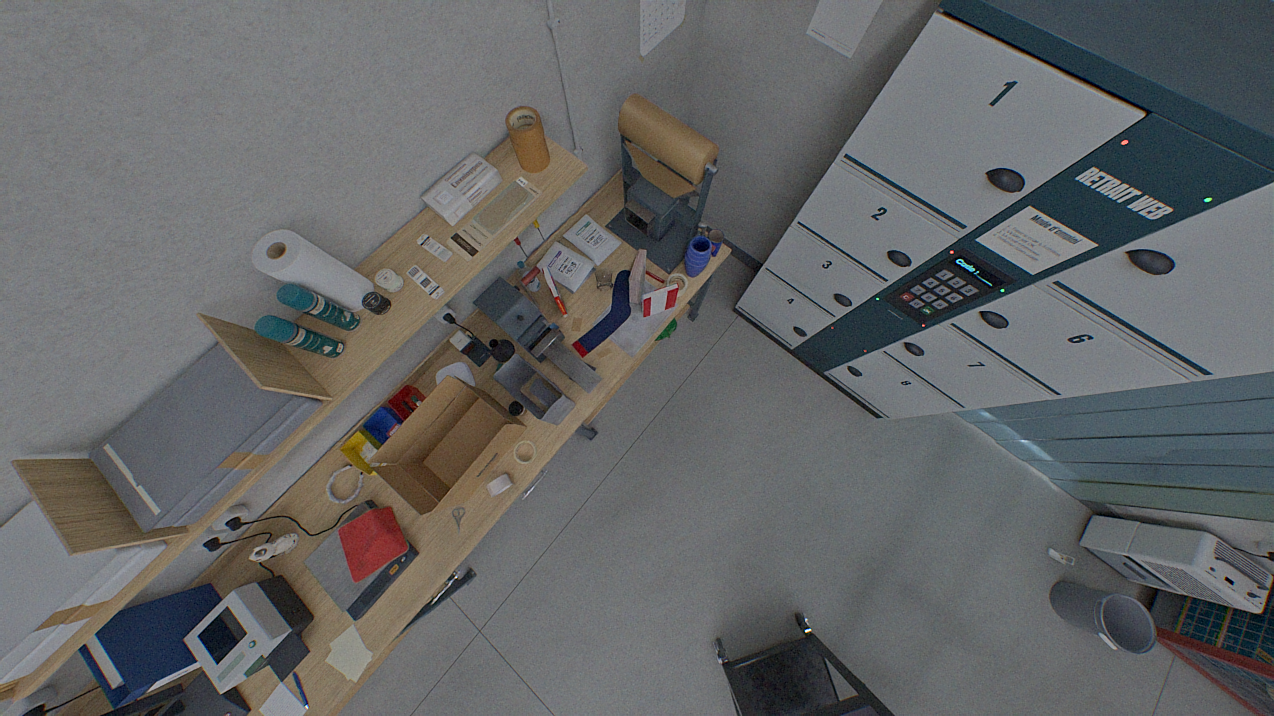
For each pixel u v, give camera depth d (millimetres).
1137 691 1971
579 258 1662
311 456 1390
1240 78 691
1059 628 2055
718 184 2273
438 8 800
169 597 1234
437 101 923
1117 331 1049
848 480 2285
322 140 788
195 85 605
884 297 1531
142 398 831
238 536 1356
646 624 2080
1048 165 881
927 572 2139
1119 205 851
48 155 539
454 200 1031
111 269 664
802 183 1858
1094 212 889
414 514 1419
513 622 2089
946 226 1148
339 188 874
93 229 617
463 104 981
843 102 1449
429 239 1039
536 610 2105
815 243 1568
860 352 1929
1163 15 739
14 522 756
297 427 896
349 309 972
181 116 614
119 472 783
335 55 717
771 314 2239
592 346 1601
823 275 1681
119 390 788
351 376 937
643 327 1622
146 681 1041
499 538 2212
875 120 1058
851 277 1575
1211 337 919
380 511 1394
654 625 2078
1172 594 1992
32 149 526
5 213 542
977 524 2208
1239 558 1700
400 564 1331
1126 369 1110
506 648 2054
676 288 1452
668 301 1547
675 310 1647
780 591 2119
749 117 1778
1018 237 1038
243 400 824
